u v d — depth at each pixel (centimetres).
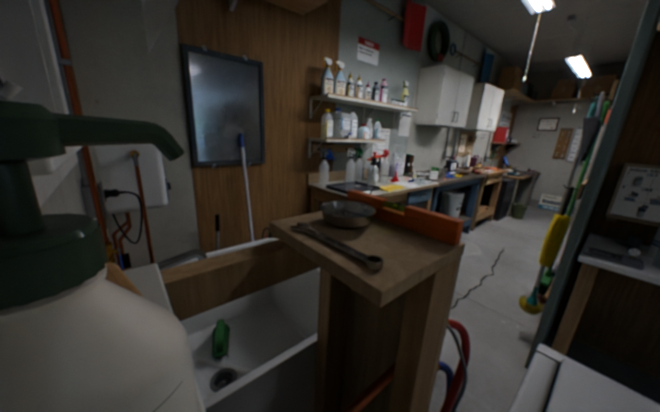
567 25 303.1
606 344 166.5
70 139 7.5
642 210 138.5
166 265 61.0
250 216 182.4
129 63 130.2
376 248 34.6
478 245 329.9
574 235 128.6
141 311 9.5
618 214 144.2
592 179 120.9
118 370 8.1
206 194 170.5
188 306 33.5
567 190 149.2
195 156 158.5
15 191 6.9
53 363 7.1
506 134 472.6
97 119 8.0
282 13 174.3
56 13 63.1
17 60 56.4
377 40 237.1
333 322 55.4
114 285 9.5
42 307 6.9
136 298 9.9
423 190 246.2
